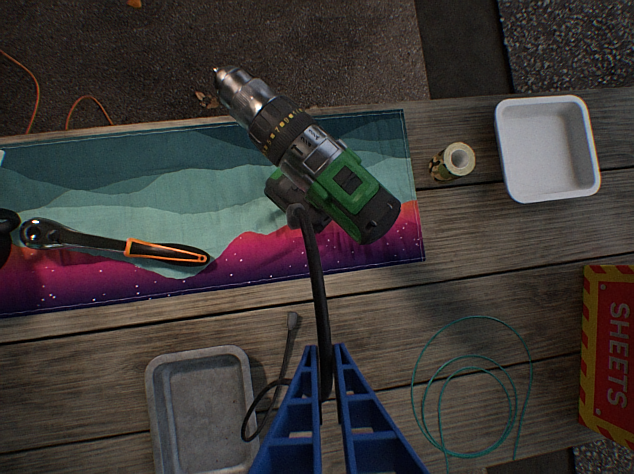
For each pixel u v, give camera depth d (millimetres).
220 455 476
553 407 537
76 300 473
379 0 1489
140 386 474
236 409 483
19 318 464
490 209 550
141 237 488
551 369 541
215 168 506
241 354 463
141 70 1356
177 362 477
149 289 484
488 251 544
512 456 523
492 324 536
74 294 473
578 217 566
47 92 1311
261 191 511
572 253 560
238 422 482
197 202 500
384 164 535
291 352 500
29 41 1317
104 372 470
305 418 117
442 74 1529
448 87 1528
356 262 519
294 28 1438
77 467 458
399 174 536
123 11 1365
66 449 458
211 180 504
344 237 519
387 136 539
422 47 1529
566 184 565
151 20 1375
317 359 134
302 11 1447
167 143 502
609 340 501
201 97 1372
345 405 112
